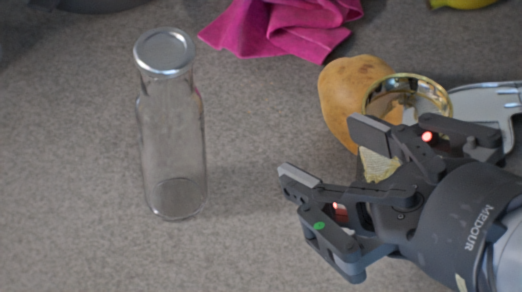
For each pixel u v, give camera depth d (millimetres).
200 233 962
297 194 717
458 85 1064
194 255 949
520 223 607
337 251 655
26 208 975
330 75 991
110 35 1095
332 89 984
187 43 832
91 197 982
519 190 619
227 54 1083
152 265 943
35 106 1042
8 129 1025
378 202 676
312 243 693
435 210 634
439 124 725
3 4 1117
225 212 975
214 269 941
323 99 995
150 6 1119
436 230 631
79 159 1006
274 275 939
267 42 1089
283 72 1070
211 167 1003
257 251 952
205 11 1116
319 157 1012
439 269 638
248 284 933
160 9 1116
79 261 944
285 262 946
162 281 934
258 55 1079
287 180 725
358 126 754
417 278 939
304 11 1099
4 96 1048
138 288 930
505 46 1094
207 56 1081
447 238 626
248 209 977
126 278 935
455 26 1109
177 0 1124
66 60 1075
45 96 1049
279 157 1011
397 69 1075
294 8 1097
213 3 1122
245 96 1052
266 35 1093
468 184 632
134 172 999
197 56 1081
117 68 1070
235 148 1016
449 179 640
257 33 1094
